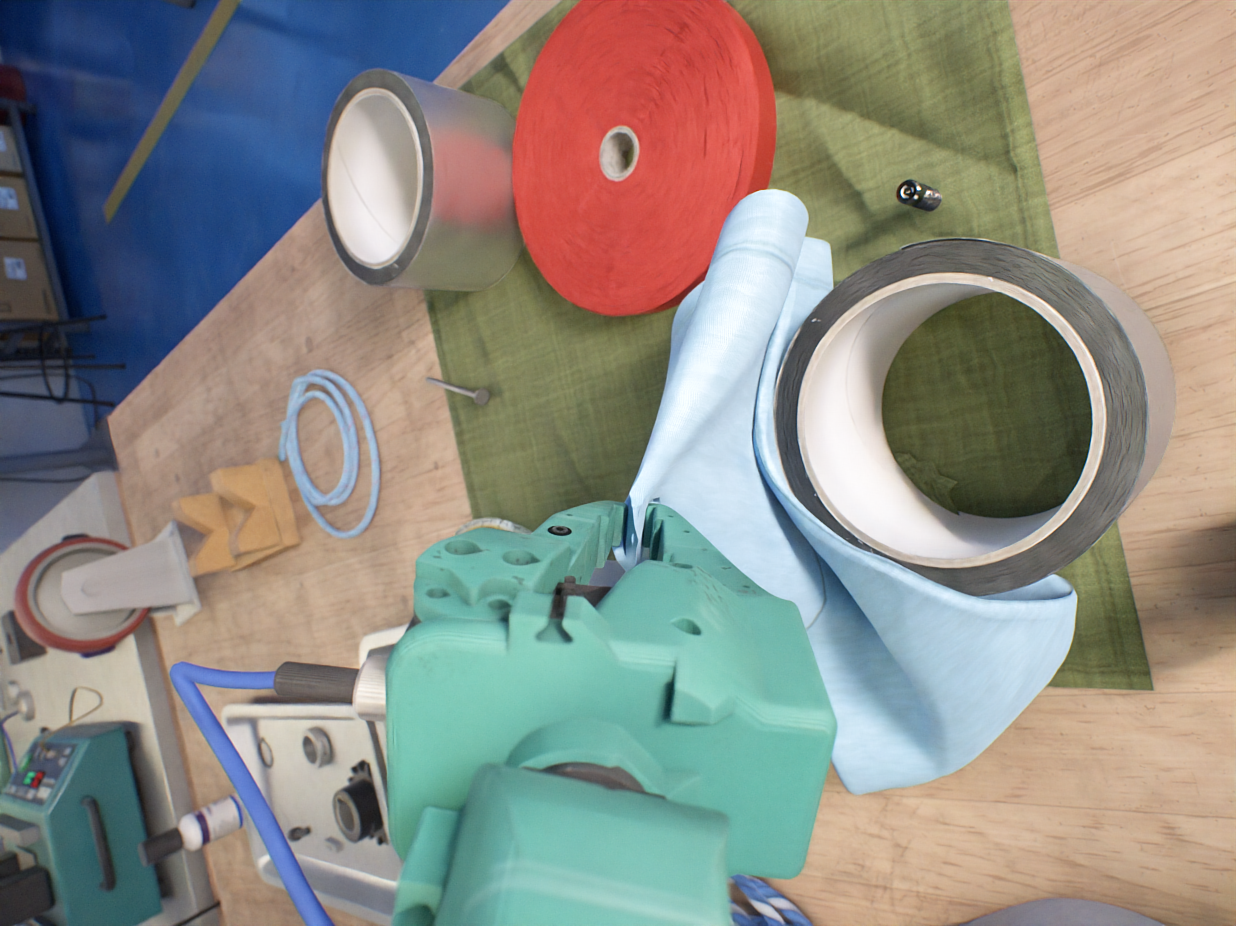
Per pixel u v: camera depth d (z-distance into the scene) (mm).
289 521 653
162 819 1033
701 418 196
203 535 800
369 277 413
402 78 371
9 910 964
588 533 170
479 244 403
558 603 129
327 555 629
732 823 112
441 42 1782
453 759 110
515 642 102
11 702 1559
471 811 81
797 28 306
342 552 612
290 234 594
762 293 206
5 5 3898
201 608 834
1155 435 207
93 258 3589
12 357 3490
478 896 63
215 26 2487
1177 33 231
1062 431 264
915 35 278
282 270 611
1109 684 266
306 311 595
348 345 562
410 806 113
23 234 3702
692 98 322
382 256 431
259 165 2430
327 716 615
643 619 109
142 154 3031
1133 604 258
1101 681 268
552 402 428
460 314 470
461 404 482
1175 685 254
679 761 108
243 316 668
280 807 759
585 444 416
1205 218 233
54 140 3709
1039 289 205
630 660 103
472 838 76
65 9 3353
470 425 479
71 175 3621
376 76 384
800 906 366
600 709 105
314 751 685
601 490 413
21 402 3853
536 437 441
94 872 995
